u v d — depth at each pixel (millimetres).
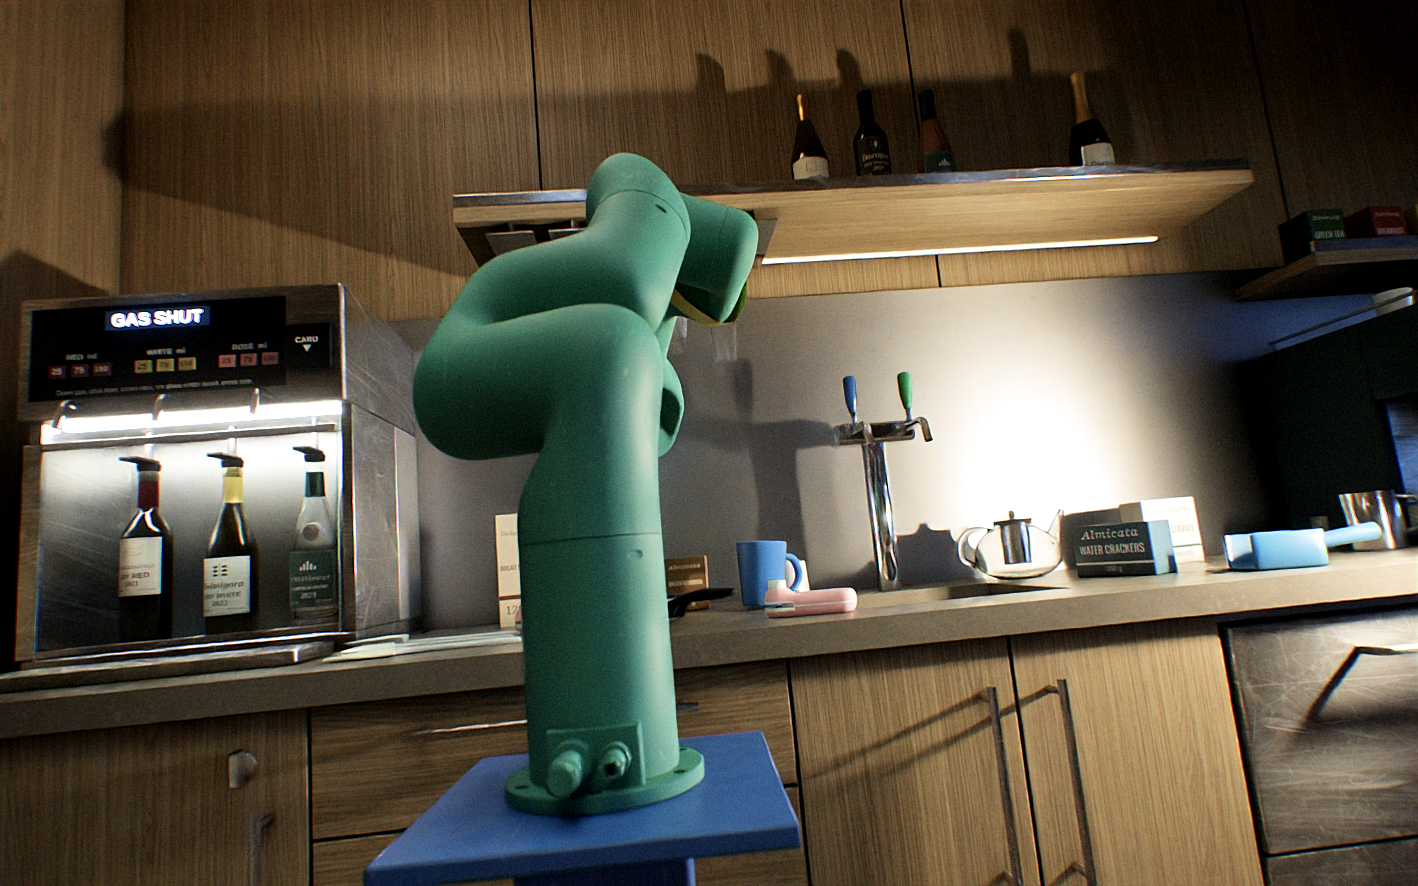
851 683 1016
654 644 485
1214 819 1024
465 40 1814
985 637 1039
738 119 1835
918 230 1657
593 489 479
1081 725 1030
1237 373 1818
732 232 745
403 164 1756
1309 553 1167
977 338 1783
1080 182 1539
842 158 1839
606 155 1796
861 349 1758
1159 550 1300
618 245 581
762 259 1671
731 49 1861
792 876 974
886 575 1523
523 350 500
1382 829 1041
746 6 1882
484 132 1782
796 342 1750
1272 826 1030
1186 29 1965
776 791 450
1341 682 1068
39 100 1477
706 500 1680
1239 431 1796
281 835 939
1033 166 1873
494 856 389
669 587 1474
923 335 1775
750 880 970
